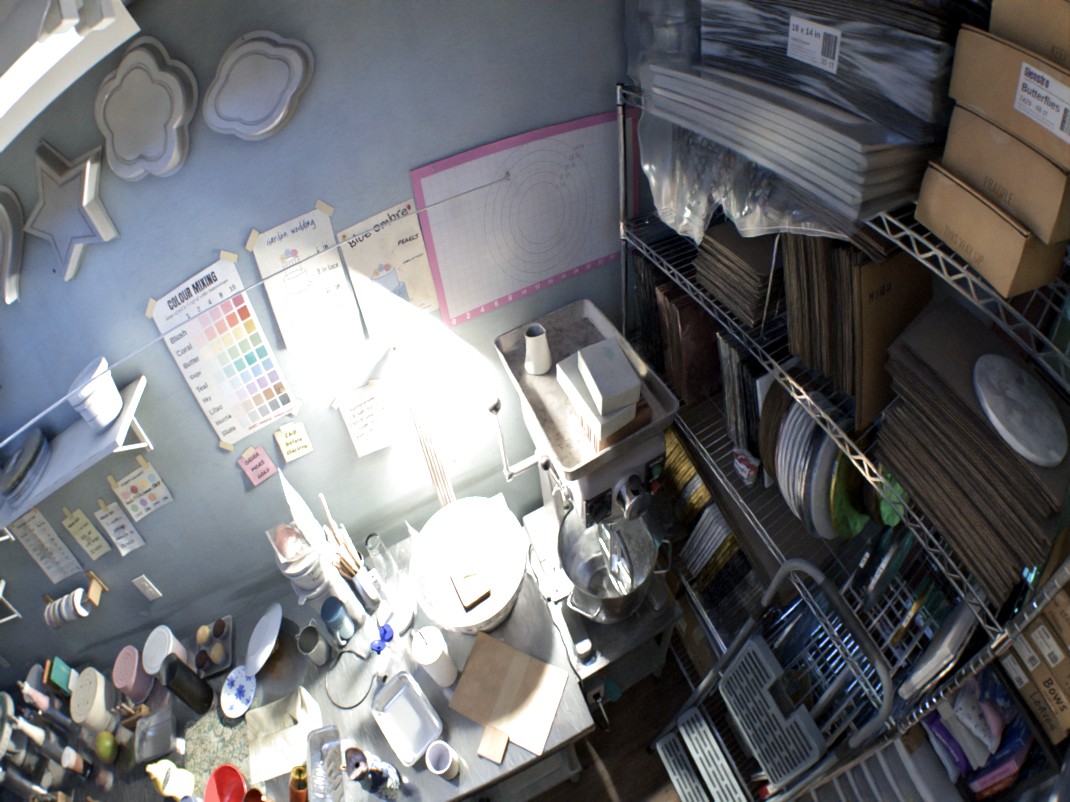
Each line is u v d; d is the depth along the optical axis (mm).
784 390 999
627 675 1790
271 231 934
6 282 558
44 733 831
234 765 999
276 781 984
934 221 443
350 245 1045
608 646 1481
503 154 1094
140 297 829
